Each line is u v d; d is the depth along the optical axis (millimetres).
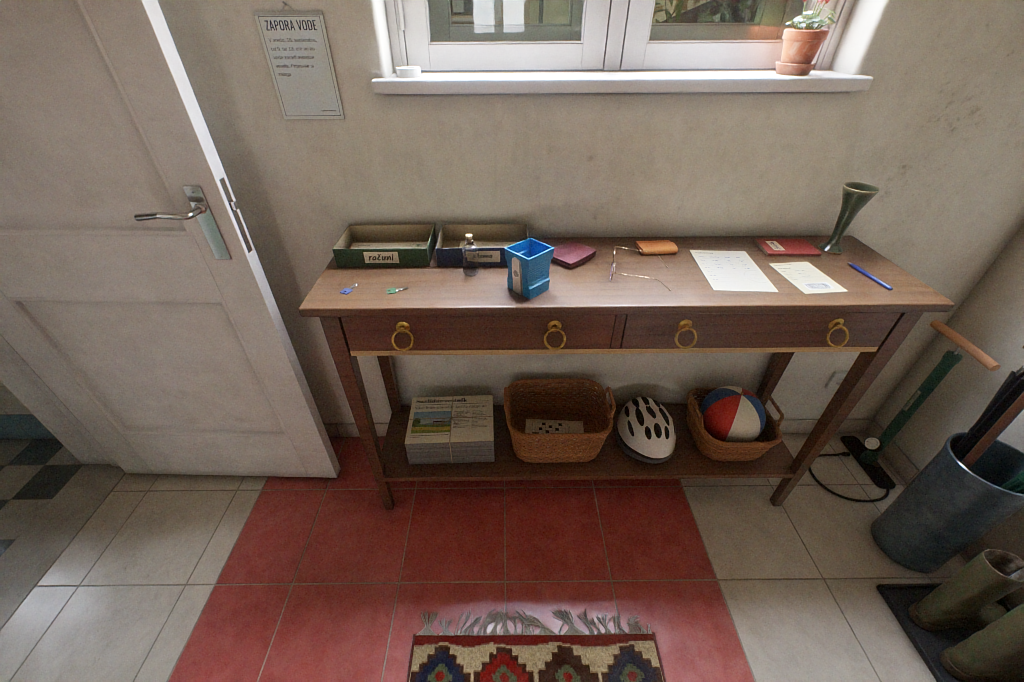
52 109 876
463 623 1252
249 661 1182
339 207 1202
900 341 1071
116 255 1073
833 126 1084
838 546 1424
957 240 1277
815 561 1386
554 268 1108
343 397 1659
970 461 1142
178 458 1582
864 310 980
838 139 1103
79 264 1092
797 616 1262
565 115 1064
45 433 1768
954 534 1226
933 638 1213
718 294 1006
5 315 1198
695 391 1566
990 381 1331
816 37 959
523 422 1589
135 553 1416
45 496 1582
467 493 1584
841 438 1763
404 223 1232
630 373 1593
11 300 1165
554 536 1455
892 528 1368
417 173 1147
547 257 966
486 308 969
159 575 1361
